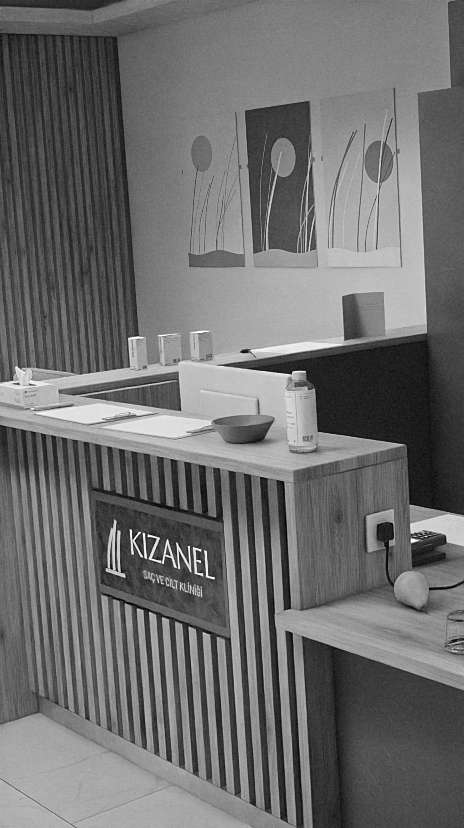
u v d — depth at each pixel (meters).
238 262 6.998
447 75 5.672
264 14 6.558
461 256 5.140
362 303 5.322
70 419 3.650
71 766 3.917
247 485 3.208
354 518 2.919
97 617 3.867
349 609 2.835
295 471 2.802
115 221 7.697
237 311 7.078
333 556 2.890
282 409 3.428
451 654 2.521
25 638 4.259
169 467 3.452
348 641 2.654
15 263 7.326
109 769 3.879
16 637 4.279
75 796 3.713
